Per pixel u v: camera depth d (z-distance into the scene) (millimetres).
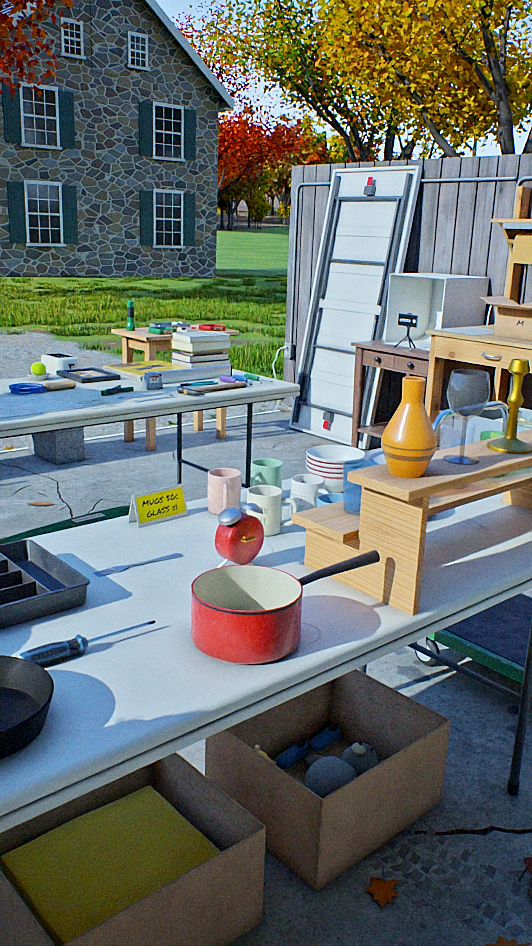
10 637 1314
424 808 2017
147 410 3085
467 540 1806
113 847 1667
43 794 987
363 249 5437
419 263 5262
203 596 1362
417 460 1394
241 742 1888
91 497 4286
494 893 1786
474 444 1664
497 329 4182
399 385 5556
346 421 5537
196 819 1820
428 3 16333
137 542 1728
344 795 1757
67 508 4108
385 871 1837
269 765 1822
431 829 1972
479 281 4812
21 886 1567
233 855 1575
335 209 5587
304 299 6134
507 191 4699
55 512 4045
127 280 21597
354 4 19922
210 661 1263
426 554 1718
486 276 4913
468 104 20426
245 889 1626
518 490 2040
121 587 1510
